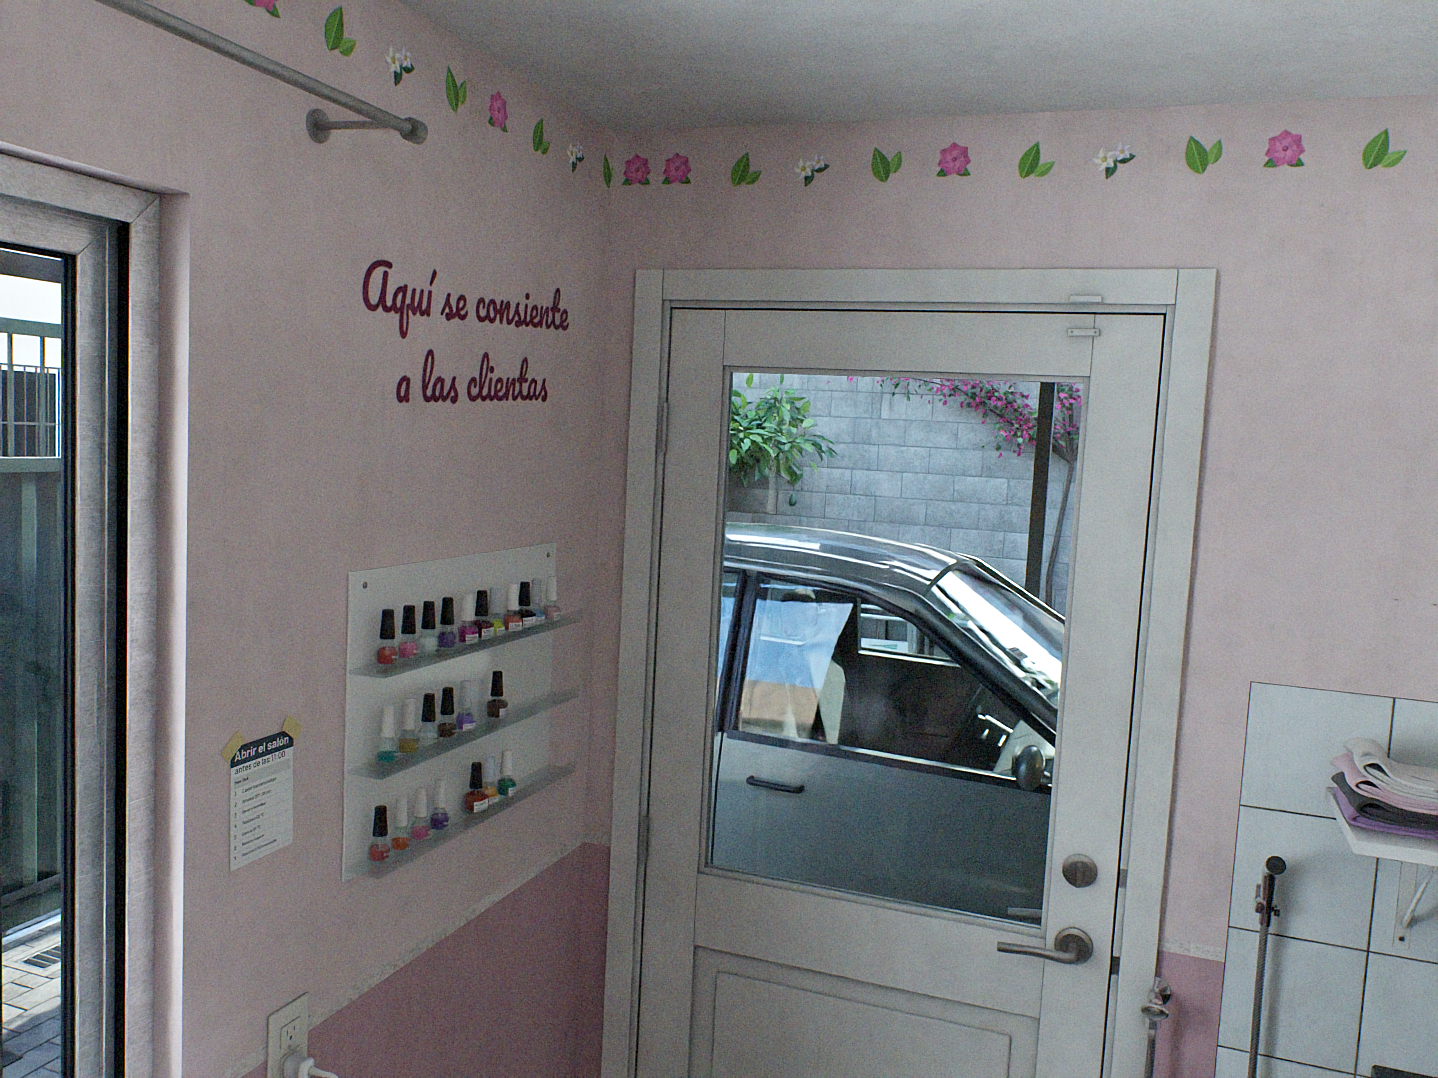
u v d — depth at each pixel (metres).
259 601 1.362
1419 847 1.517
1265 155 1.758
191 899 1.298
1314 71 1.606
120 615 1.260
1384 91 1.676
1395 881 1.760
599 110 1.989
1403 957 1.765
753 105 1.912
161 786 1.287
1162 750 1.854
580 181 2.021
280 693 1.408
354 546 1.519
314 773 1.479
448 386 1.692
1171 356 1.812
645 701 2.176
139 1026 1.293
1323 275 1.742
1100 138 1.838
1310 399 1.759
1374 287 1.720
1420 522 1.719
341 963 1.562
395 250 1.551
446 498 1.710
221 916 1.344
